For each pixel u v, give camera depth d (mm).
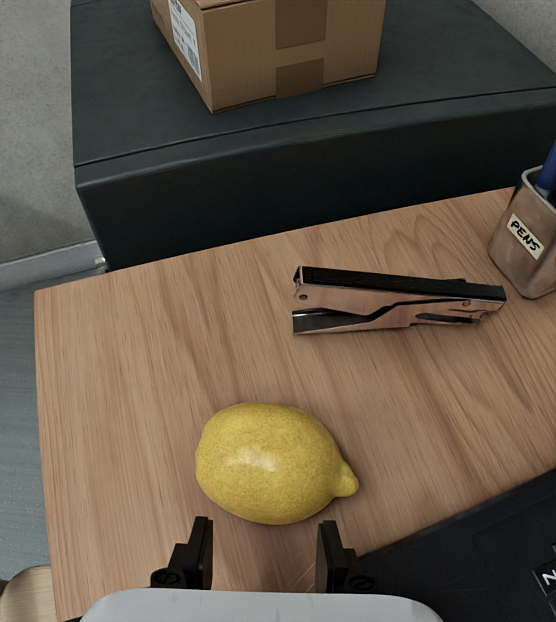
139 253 517
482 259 452
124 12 612
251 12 404
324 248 460
